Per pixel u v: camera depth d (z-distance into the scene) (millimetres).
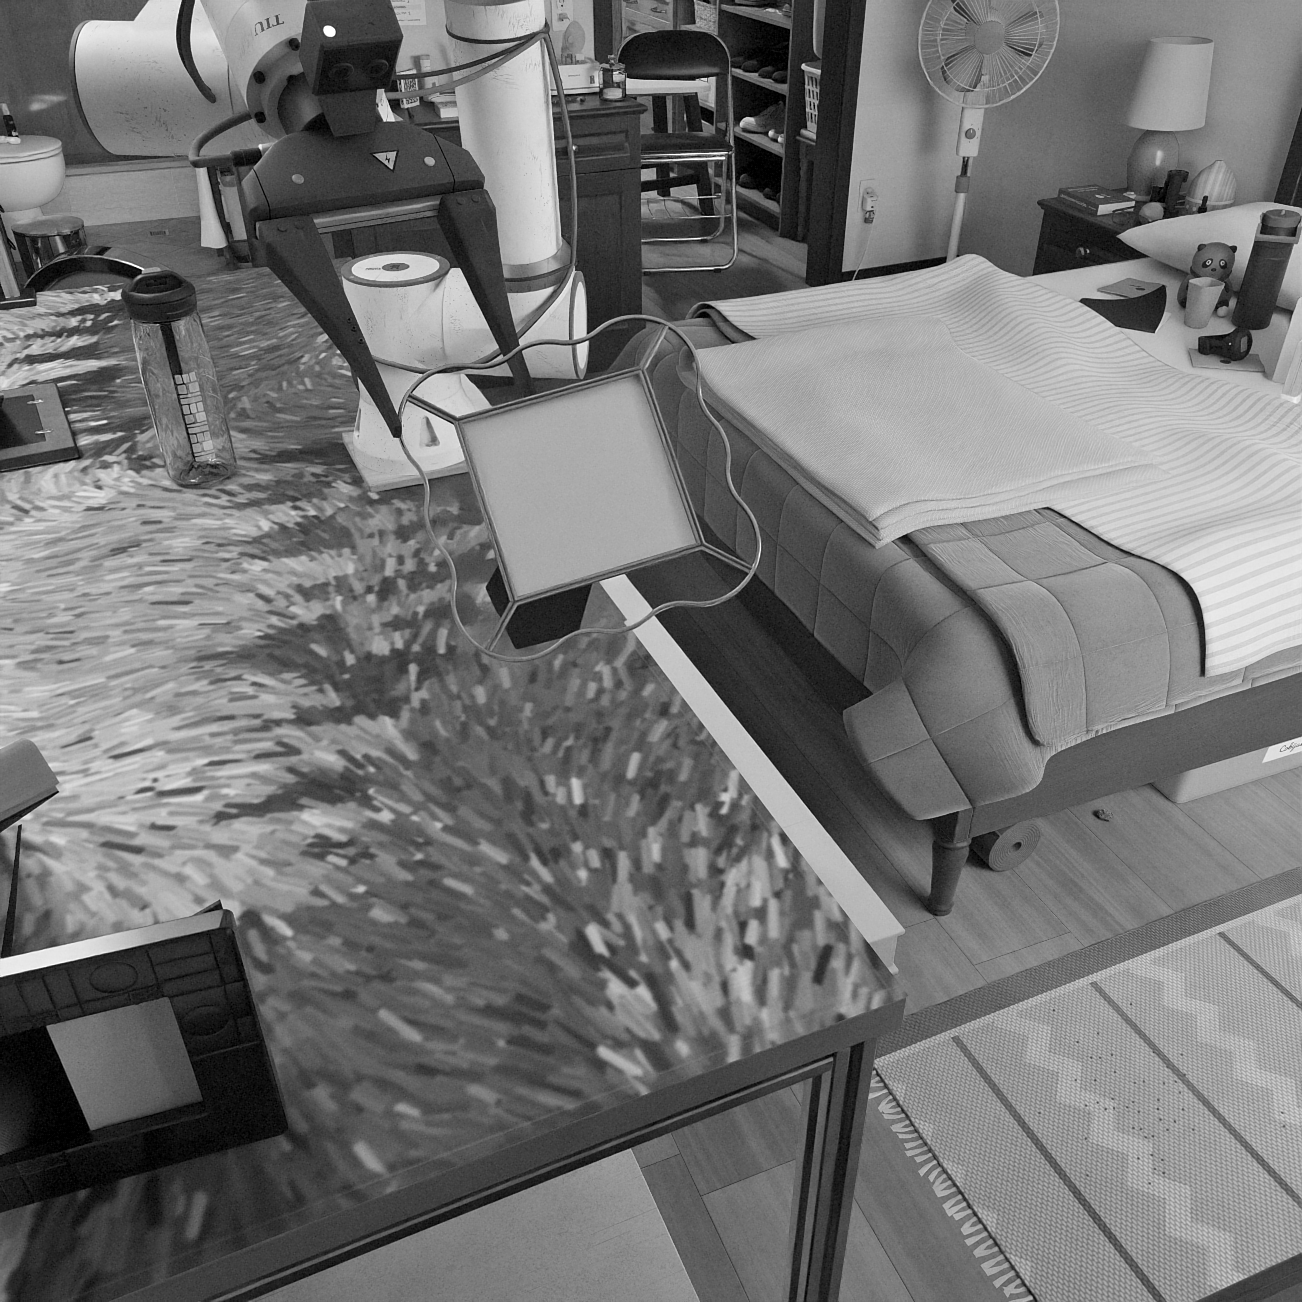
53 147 4922
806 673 2264
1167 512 2022
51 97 6141
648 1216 1373
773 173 5637
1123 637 1783
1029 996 1900
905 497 1980
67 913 845
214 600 1179
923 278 2944
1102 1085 1769
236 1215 663
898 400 2370
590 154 3643
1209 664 1840
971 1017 1867
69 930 832
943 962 1964
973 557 1903
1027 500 2030
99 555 1253
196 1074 653
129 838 906
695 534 619
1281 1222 1603
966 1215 1614
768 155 5731
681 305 4607
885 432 2232
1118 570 1850
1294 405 2310
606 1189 1400
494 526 613
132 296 1256
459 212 660
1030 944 1994
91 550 1261
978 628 1766
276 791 947
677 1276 1318
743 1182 1653
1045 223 3731
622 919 834
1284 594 1867
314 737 1002
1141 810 2260
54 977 588
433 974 796
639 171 3719
